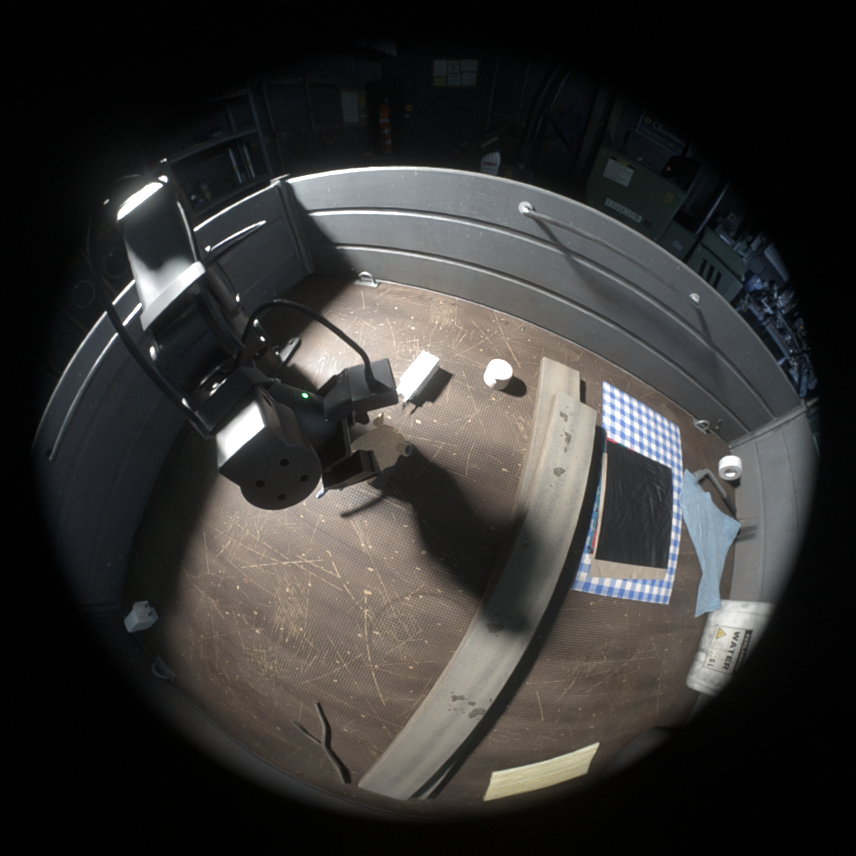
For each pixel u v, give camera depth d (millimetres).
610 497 361
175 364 102
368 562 328
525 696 222
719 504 336
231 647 234
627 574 300
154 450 342
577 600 294
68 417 112
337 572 318
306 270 617
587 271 349
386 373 212
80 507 145
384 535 346
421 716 187
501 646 239
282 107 642
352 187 350
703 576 258
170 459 374
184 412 100
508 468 391
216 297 130
